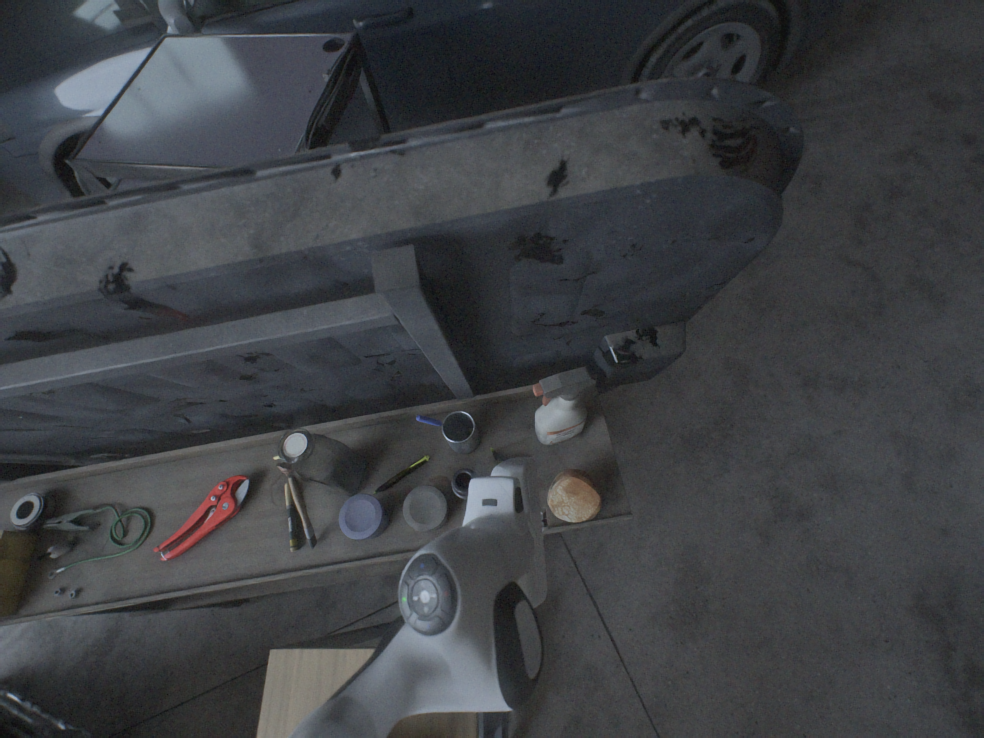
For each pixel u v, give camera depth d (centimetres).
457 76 192.9
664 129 42.8
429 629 41.9
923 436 168.8
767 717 139.9
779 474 168.8
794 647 146.5
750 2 187.2
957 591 147.9
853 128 234.6
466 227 44.3
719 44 202.2
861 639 145.4
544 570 65.1
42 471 107.7
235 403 91.5
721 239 56.4
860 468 166.6
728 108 44.5
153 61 138.3
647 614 154.8
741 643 148.5
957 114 230.9
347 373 84.5
